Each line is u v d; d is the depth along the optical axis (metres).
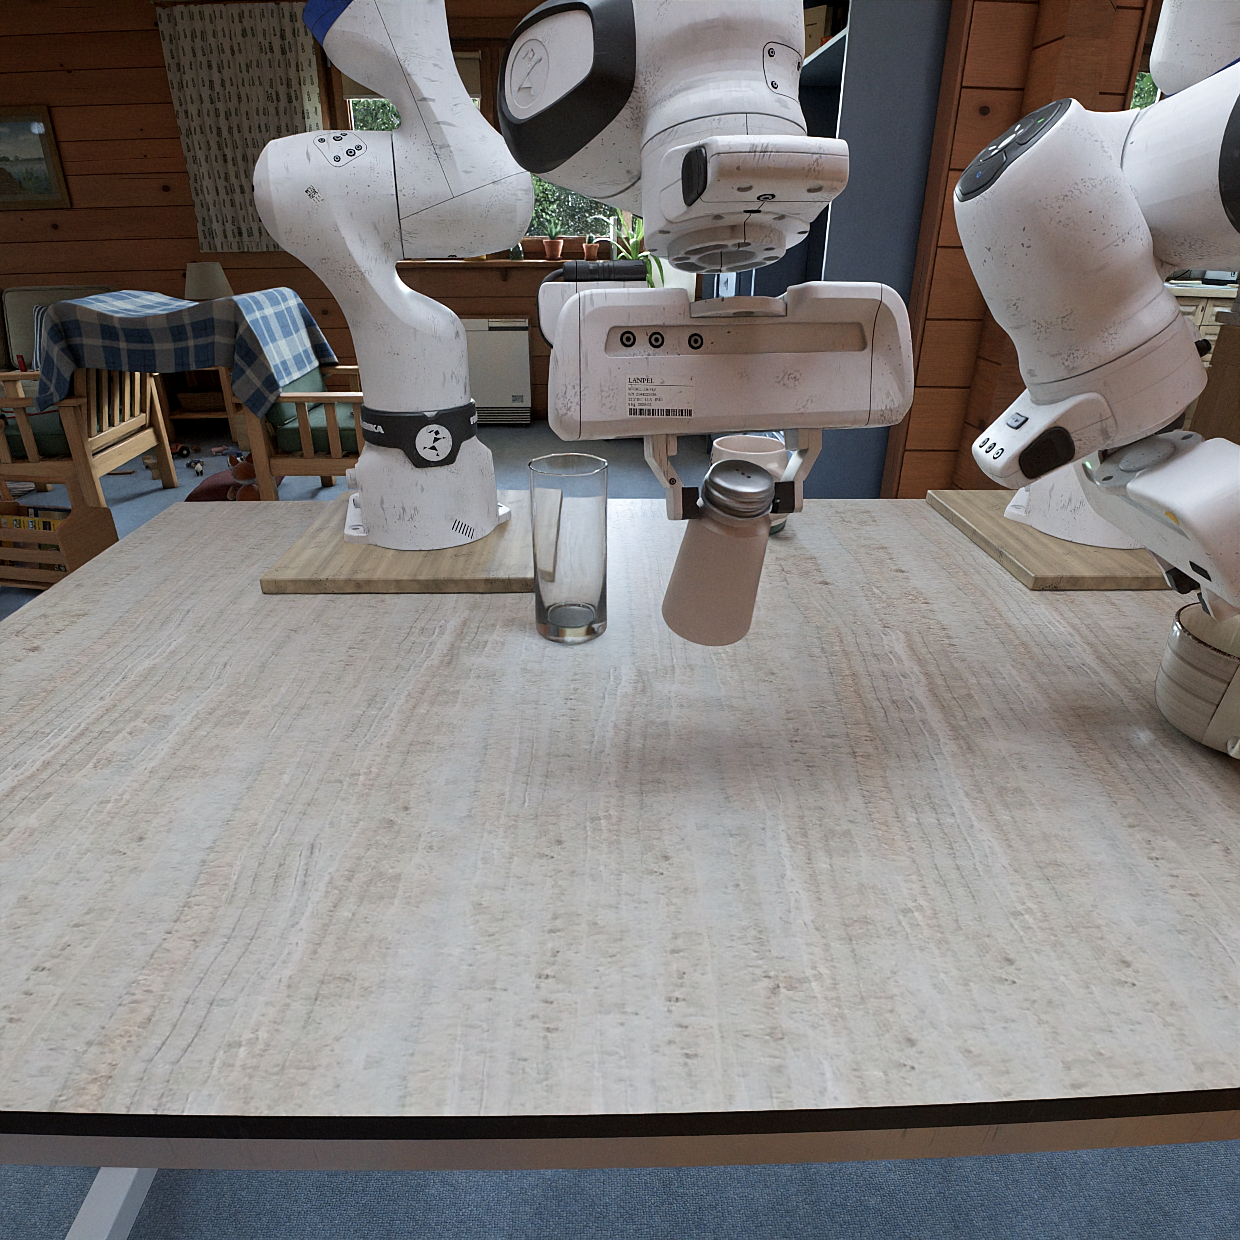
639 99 0.395
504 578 0.759
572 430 0.404
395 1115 0.313
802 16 0.382
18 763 0.518
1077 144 0.392
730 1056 0.338
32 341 4.332
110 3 3.993
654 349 0.406
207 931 0.396
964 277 1.971
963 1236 0.950
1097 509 0.574
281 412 3.032
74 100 4.187
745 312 0.405
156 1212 0.967
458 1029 0.349
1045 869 0.437
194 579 0.794
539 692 0.604
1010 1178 1.011
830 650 0.665
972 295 1.991
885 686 0.613
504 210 0.716
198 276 4.297
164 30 3.918
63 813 0.474
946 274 1.967
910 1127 0.325
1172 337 0.420
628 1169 1.027
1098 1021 0.350
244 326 2.847
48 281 4.599
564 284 0.404
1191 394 0.429
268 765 0.520
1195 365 0.430
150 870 0.433
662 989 0.368
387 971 0.376
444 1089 0.323
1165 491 0.425
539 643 0.675
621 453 4.301
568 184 0.458
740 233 0.388
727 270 0.445
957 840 0.458
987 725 0.565
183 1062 0.332
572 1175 1.020
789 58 0.378
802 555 0.857
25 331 4.320
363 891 0.422
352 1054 0.337
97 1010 0.353
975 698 0.598
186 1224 0.956
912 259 2.064
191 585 0.780
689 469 4.025
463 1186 1.006
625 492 3.673
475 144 0.690
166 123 4.255
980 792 0.498
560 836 0.462
